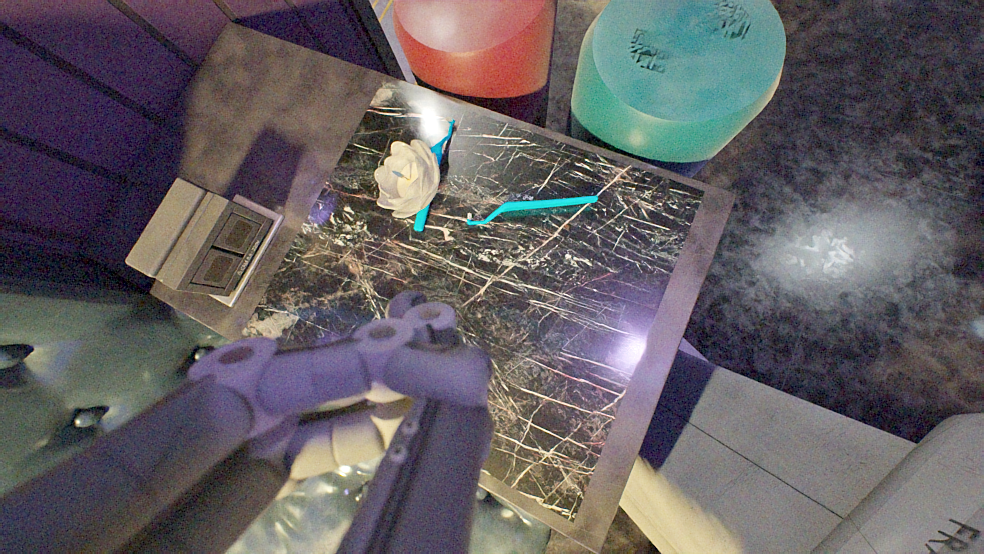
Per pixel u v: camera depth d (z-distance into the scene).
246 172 0.488
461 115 0.461
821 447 0.299
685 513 0.348
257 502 0.064
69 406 0.431
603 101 0.397
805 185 0.984
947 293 0.886
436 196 0.442
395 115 0.474
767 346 0.914
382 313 0.420
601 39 0.397
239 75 0.525
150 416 0.051
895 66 1.019
